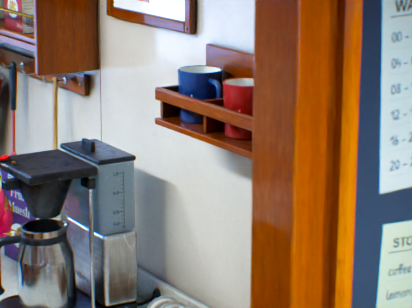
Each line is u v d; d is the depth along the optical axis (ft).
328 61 3.617
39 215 7.583
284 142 3.658
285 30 3.577
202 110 6.591
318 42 3.579
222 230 7.351
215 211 7.392
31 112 9.609
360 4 3.578
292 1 3.529
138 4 7.823
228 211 7.263
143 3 7.765
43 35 8.175
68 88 8.854
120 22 8.124
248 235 7.107
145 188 8.128
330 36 3.609
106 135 8.524
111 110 8.407
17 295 8.000
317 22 3.561
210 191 7.411
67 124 9.057
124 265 7.769
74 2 8.253
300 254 3.719
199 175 7.499
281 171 3.692
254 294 3.915
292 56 3.565
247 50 6.861
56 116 8.888
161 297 7.510
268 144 3.733
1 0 9.508
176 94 6.816
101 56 8.430
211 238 7.475
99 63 8.471
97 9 8.389
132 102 8.126
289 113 3.616
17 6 8.787
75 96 8.875
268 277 3.831
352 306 3.883
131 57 8.055
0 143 10.263
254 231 3.865
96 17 8.374
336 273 3.785
